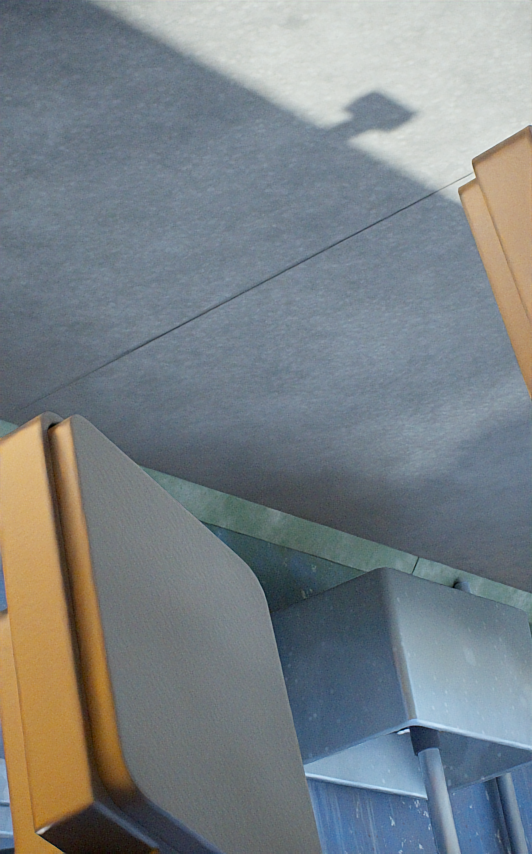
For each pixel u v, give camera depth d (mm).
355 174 2108
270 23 1860
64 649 165
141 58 1875
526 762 2791
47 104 1913
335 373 2496
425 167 2118
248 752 179
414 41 1921
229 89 1940
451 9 1886
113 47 1853
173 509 191
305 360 2453
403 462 2761
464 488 2873
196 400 2499
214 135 2003
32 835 168
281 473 2728
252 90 1947
